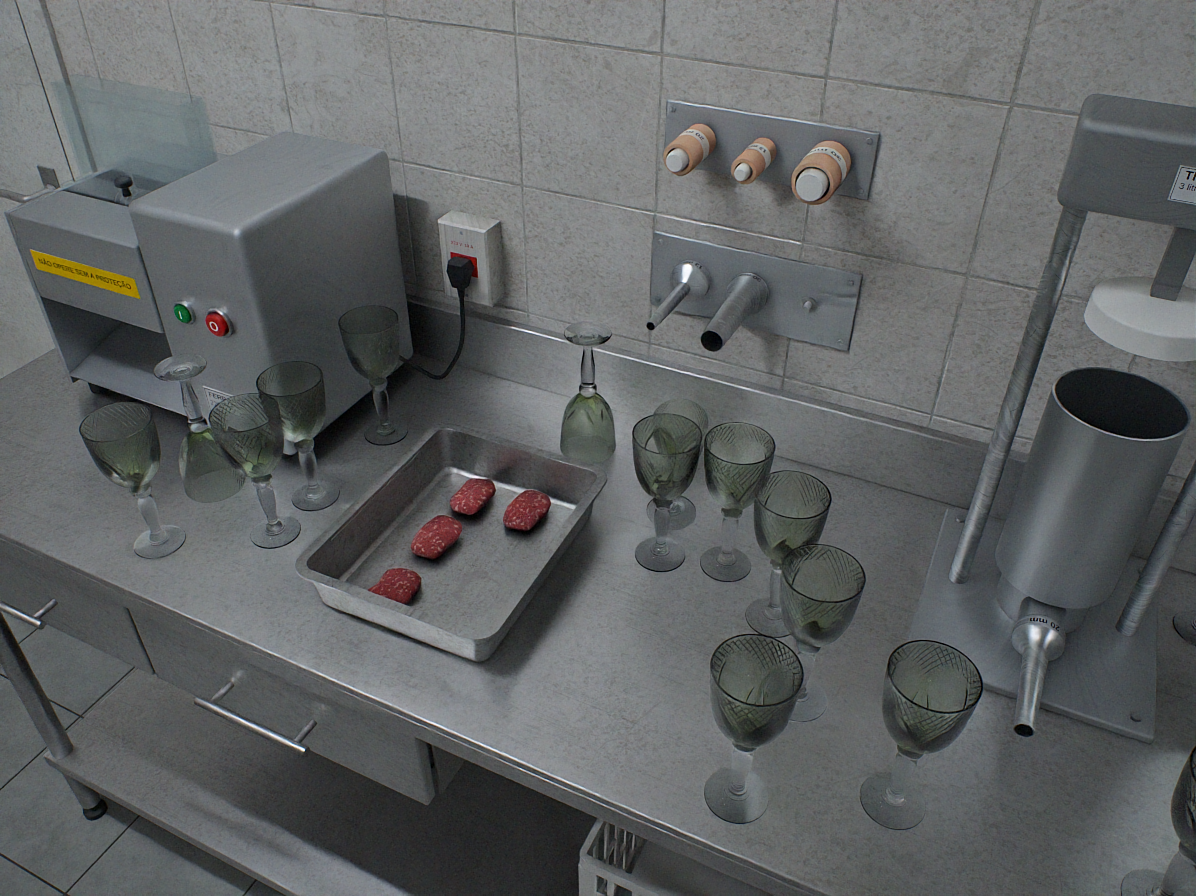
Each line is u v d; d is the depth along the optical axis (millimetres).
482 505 1261
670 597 1154
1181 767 969
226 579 1172
